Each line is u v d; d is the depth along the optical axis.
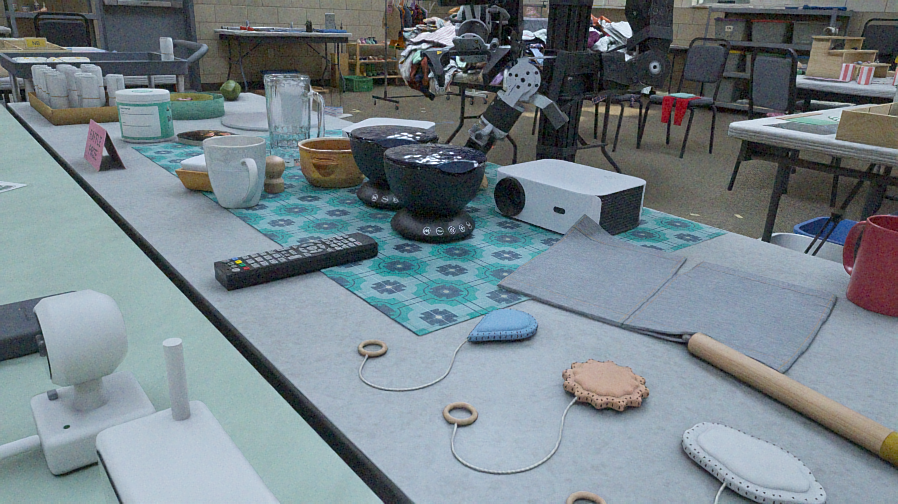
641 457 0.476
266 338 0.623
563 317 0.692
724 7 7.774
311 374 0.565
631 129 6.523
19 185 1.083
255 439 0.478
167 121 1.465
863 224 0.784
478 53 1.153
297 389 0.545
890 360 0.631
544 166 1.056
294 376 0.561
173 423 0.327
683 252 0.902
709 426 0.495
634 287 0.765
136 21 7.440
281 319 0.662
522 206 0.985
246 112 1.911
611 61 1.082
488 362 0.597
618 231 0.961
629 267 0.824
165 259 0.806
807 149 1.912
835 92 3.692
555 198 0.938
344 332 0.641
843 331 0.687
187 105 1.734
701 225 1.021
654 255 0.869
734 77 8.224
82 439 0.431
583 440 0.492
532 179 0.969
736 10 7.611
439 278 0.777
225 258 0.814
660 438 0.498
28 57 2.371
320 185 1.136
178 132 1.580
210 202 1.038
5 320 0.586
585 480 0.450
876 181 1.863
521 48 1.405
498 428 0.502
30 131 1.578
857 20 7.047
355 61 8.886
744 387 0.573
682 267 0.847
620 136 6.108
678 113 5.165
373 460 0.461
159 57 2.577
